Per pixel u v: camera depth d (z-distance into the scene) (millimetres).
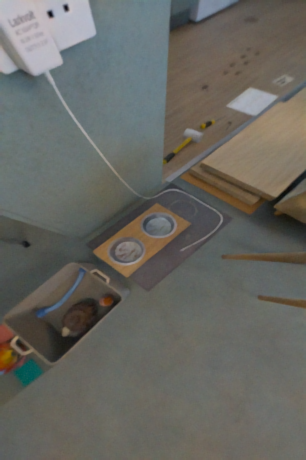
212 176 726
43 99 237
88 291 633
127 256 623
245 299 614
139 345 574
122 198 643
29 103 230
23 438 502
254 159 680
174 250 680
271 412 505
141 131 418
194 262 665
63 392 536
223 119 927
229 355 557
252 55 1121
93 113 301
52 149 304
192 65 1102
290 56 1105
